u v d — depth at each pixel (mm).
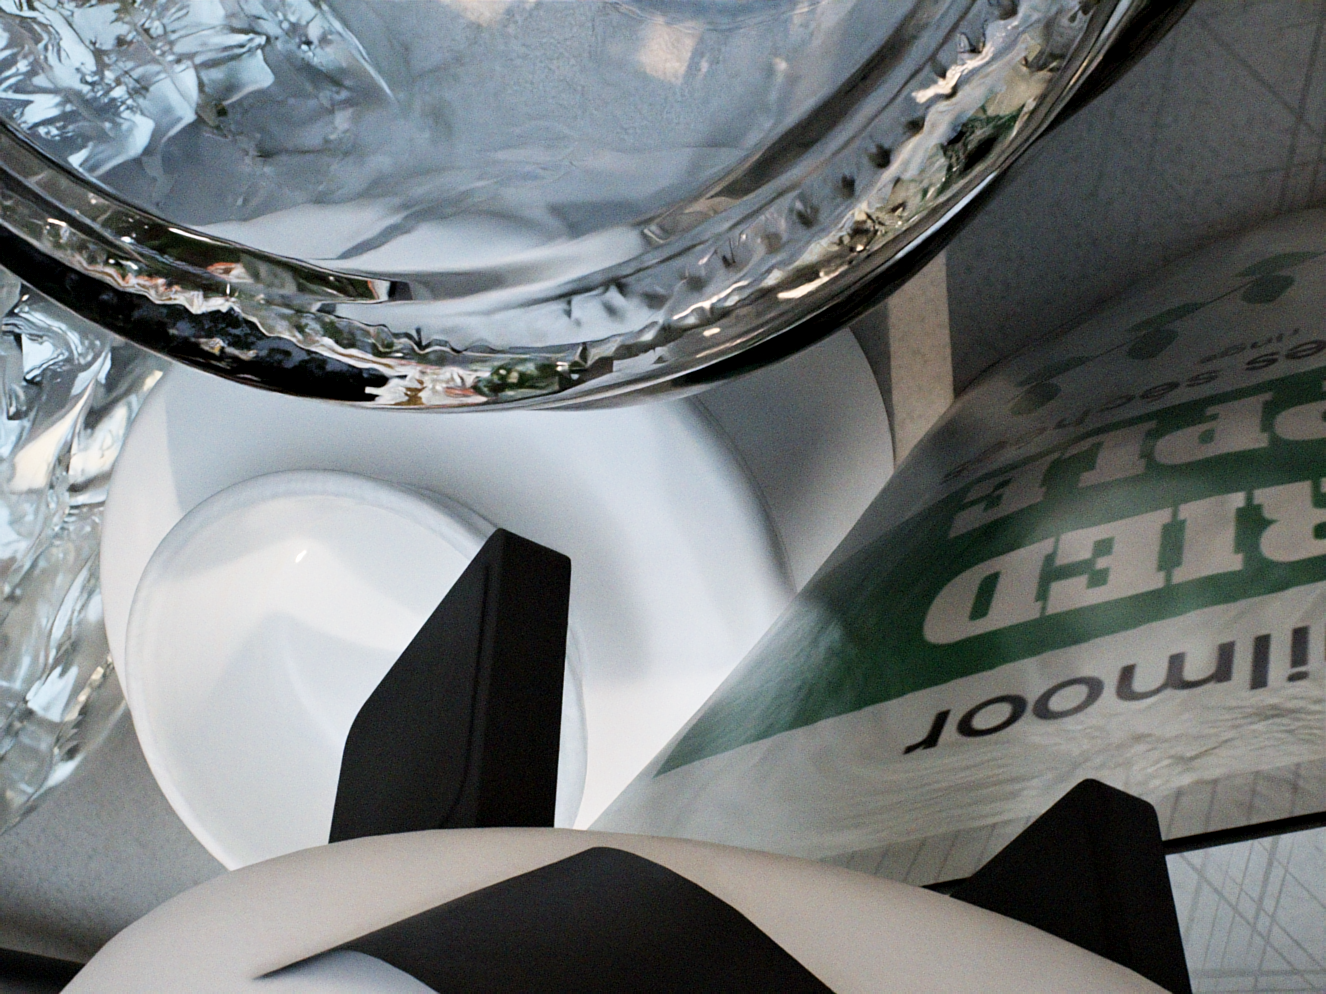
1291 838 338
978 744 185
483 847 88
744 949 82
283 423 272
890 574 225
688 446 258
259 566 275
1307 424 210
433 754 108
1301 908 341
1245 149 309
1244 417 216
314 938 84
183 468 280
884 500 262
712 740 211
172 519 283
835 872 91
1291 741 164
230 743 278
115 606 293
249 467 276
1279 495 200
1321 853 337
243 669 281
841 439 309
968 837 169
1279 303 253
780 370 299
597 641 266
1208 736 170
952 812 175
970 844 168
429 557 272
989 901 131
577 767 251
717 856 89
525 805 101
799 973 81
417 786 108
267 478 253
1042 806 170
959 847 168
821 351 317
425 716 112
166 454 281
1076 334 285
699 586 261
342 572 277
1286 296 254
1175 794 163
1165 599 193
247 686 281
